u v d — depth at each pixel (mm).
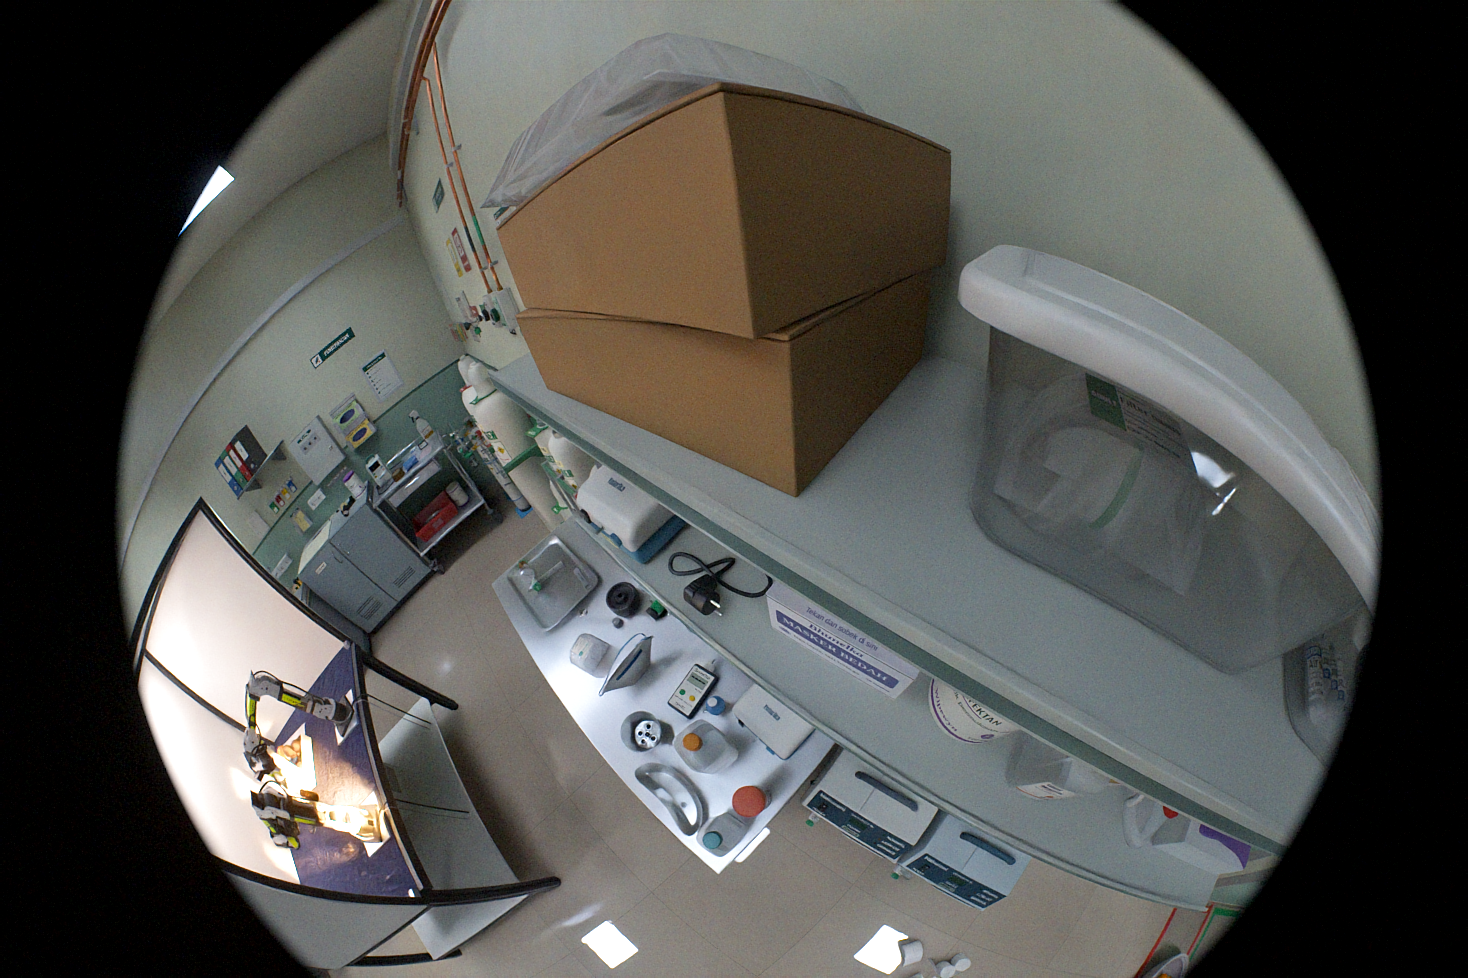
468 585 2235
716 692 840
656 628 977
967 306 85
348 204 831
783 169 82
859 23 93
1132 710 83
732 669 877
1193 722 64
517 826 1174
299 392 1182
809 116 74
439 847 868
